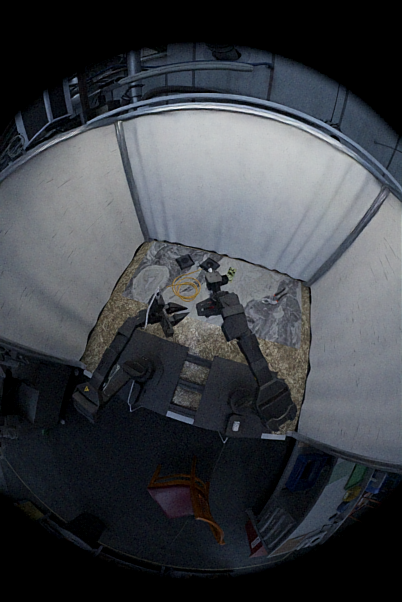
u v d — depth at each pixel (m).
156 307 0.429
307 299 0.997
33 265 0.380
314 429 0.519
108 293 0.951
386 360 0.273
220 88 0.568
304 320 0.930
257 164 0.491
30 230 0.315
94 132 0.296
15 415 0.497
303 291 1.024
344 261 0.650
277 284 1.035
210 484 0.980
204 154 0.521
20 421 0.519
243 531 0.543
